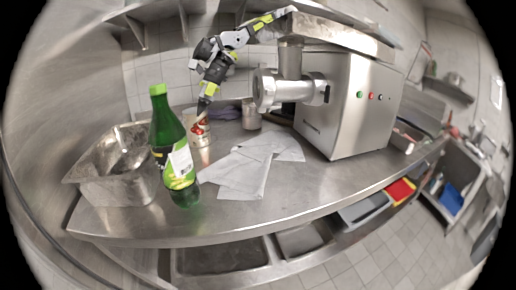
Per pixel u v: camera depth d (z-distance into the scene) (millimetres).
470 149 504
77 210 206
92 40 259
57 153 181
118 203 247
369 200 1111
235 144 509
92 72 319
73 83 228
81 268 143
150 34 532
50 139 152
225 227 255
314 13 536
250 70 781
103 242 191
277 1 448
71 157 242
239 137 552
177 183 235
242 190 330
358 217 983
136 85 637
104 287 183
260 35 355
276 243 874
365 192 331
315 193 325
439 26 544
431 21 631
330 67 334
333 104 356
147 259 536
